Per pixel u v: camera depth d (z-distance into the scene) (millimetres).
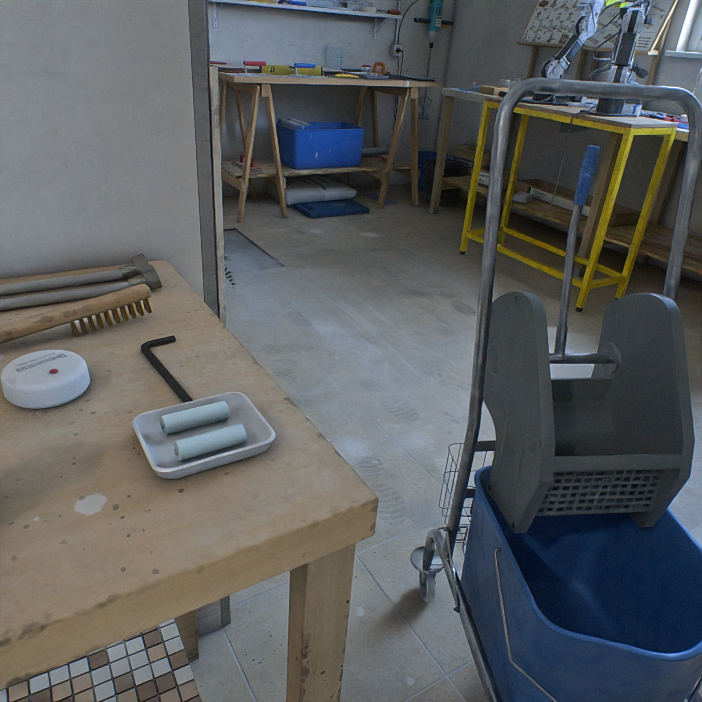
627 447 984
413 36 4208
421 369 2139
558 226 3879
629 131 2318
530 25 3629
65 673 812
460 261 3200
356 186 4520
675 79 3069
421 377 2087
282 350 2190
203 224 784
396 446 1729
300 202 3914
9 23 587
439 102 4570
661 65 3115
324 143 3726
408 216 3917
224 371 533
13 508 371
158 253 770
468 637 976
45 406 458
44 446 425
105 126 672
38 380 455
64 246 706
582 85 856
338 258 3108
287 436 455
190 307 645
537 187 3569
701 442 1854
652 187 2570
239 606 1220
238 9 3538
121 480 400
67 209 690
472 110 4323
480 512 980
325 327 2383
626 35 2462
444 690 1094
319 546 392
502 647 900
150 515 374
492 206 882
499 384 976
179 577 337
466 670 1131
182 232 774
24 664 307
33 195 665
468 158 4221
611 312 1029
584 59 3460
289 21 3721
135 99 675
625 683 771
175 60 679
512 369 925
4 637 295
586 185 926
